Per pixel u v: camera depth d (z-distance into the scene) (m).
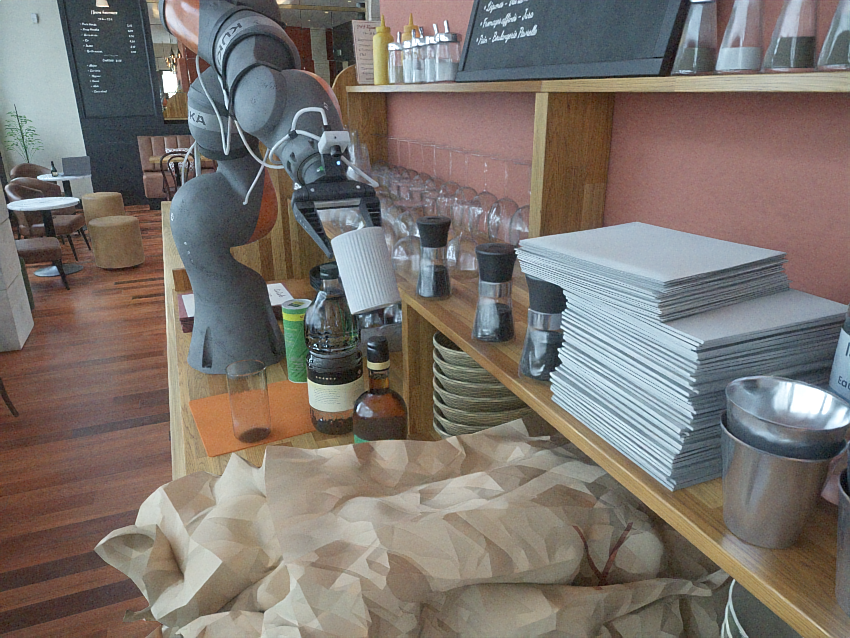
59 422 3.220
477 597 0.623
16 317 4.117
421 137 1.854
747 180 0.829
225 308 1.418
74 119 8.740
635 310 0.556
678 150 0.933
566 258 0.629
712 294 0.570
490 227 1.525
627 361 0.589
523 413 1.041
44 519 2.489
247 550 0.660
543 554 0.625
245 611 0.602
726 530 0.498
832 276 0.738
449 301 1.042
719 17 0.834
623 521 0.700
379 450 0.740
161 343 4.227
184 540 0.665
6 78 8.299
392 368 1.469
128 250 5.920
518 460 0.768
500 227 1.478
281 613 0.529
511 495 0.672
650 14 0.843
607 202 1.102
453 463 0.760
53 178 7.290
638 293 0.547
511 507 0.641
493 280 0.830
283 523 0.596
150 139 9.090
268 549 0.669
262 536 0.677
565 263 0.628
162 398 3.468
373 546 0.572
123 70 8.758
